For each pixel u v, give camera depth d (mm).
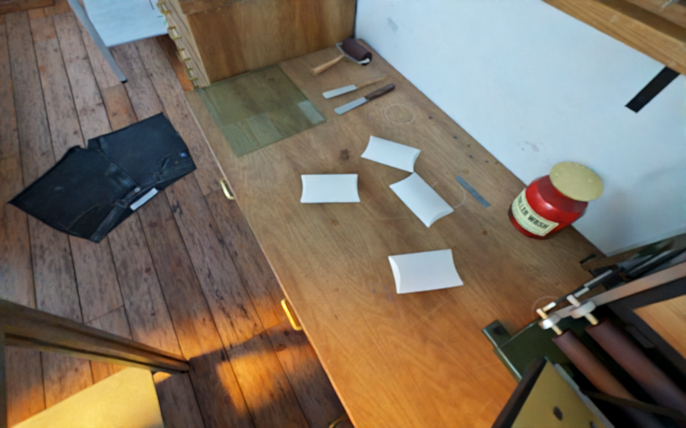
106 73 2197
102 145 1830
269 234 644
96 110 1998
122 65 2248
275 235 643
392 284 592
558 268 614
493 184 720
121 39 2007
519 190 712
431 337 543
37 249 1489
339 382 505
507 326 555
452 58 753
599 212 609
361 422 477
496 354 524
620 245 602
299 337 1300
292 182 714
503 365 521
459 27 701
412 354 529
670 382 377
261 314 1346
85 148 1828
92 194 1649
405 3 807
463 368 518
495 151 762
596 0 351
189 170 1739
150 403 967
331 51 987
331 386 1208
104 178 1705
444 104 841
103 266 1449
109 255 1478
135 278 1421
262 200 688
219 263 1466
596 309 551
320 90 885
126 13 2172
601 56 503
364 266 611
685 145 463
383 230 653
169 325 1316
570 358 475
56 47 2346
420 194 678
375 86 898
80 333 701
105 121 1947
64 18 2557
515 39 606
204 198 1655
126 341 854
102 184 1684
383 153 740
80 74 2186
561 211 567
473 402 493
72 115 1971
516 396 314
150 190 1672
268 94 873
